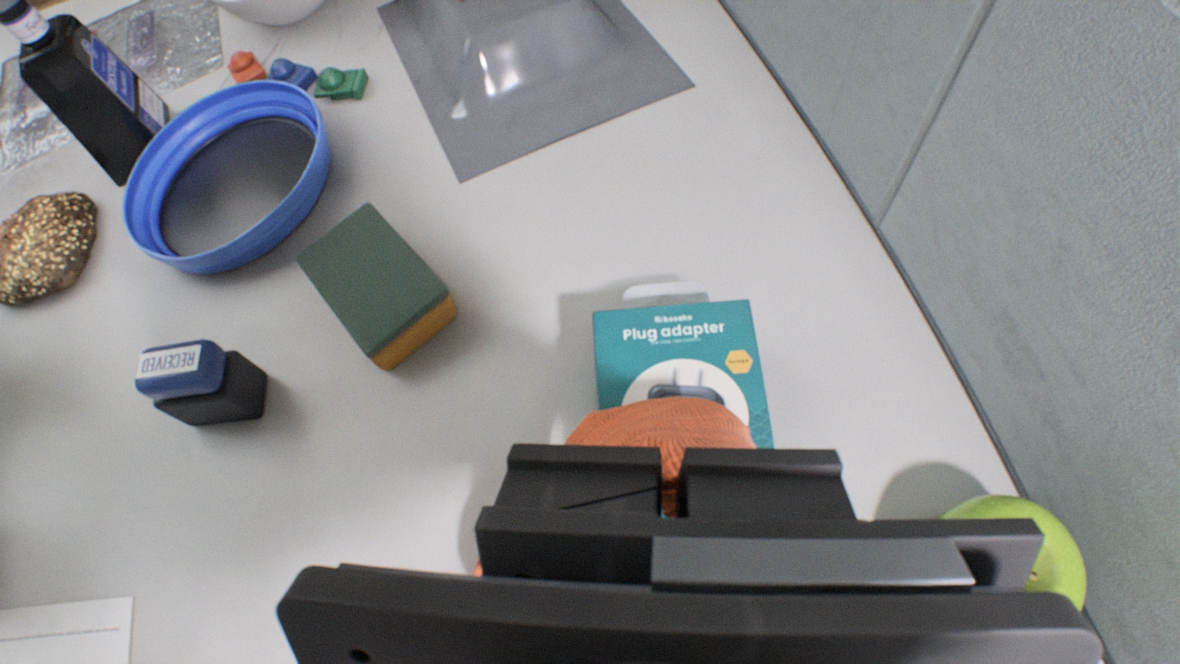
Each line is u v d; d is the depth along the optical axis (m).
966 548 0.076
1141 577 0.254
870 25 0.331
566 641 0.069
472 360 0.394
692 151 0.444
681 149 0.446
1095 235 0.231
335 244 0.397
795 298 0.390
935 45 0.286
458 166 0.458
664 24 0.504
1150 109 0.192
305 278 0.433
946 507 0.329
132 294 0.446
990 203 0.288
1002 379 0.320
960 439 0.344
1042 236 0.261
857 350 0.372
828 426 0.355
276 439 0.385
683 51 0.488
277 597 0.344
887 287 0.387
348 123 0.492
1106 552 0.272
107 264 0.463
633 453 0.102
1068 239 0.246
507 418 0.376
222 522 0.366
